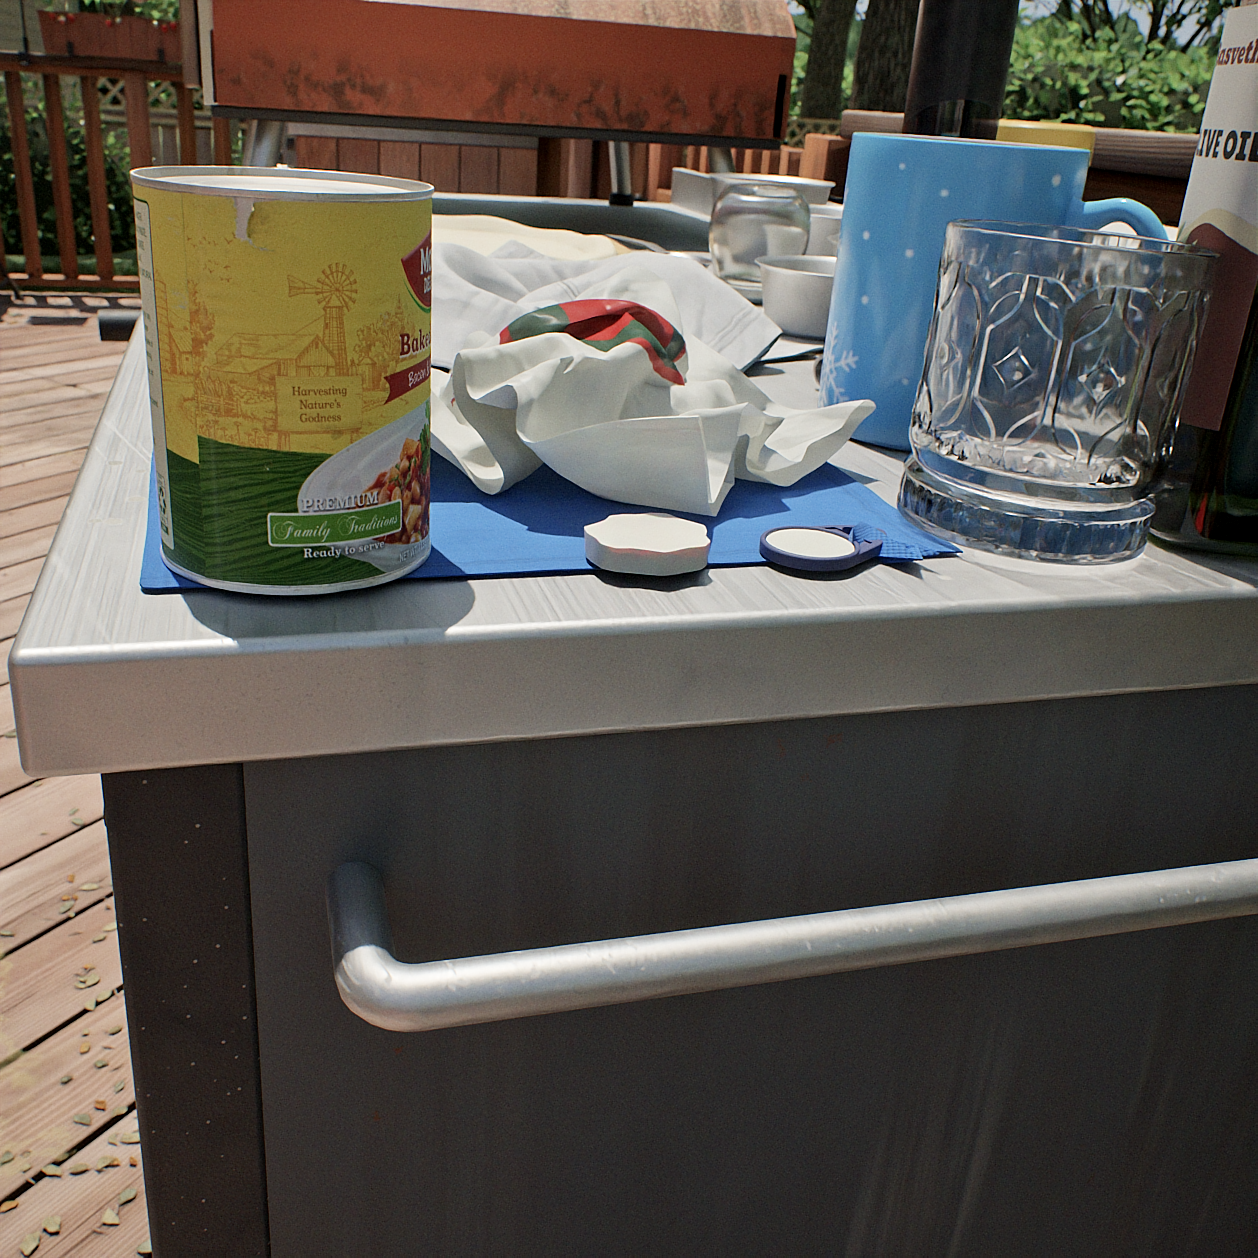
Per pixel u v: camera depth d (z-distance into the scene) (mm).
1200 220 399
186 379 311
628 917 381
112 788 317
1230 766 427
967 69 605
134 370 564
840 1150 448
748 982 327
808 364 682
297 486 317
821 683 357
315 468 317
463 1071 386
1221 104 390
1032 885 423
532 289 736
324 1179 387
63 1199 1190
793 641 349
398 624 321
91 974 1478
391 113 1084
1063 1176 490
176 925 337
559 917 373
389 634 316
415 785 342
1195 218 403
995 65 608
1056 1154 484
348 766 334
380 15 1052
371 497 328
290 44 1042
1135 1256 525
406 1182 397
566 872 368
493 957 312
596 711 340
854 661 357
